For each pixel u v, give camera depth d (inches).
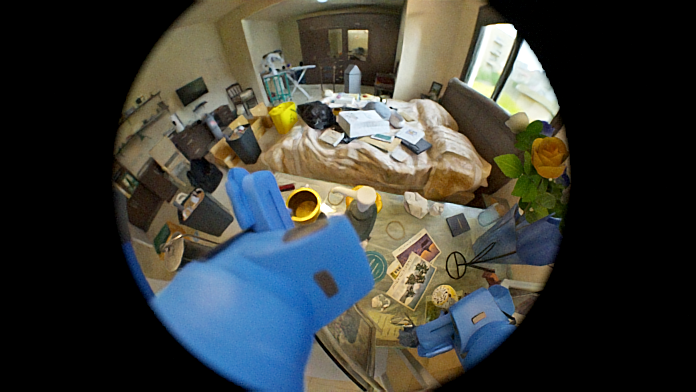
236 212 3.48
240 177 4.24
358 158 38.91
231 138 53.09
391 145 39.91
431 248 13.07
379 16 81.01
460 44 39.01
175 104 49.81
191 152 64.16
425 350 3.44
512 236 17.04
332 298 2.42
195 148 66.99
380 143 41.07
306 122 46.17
